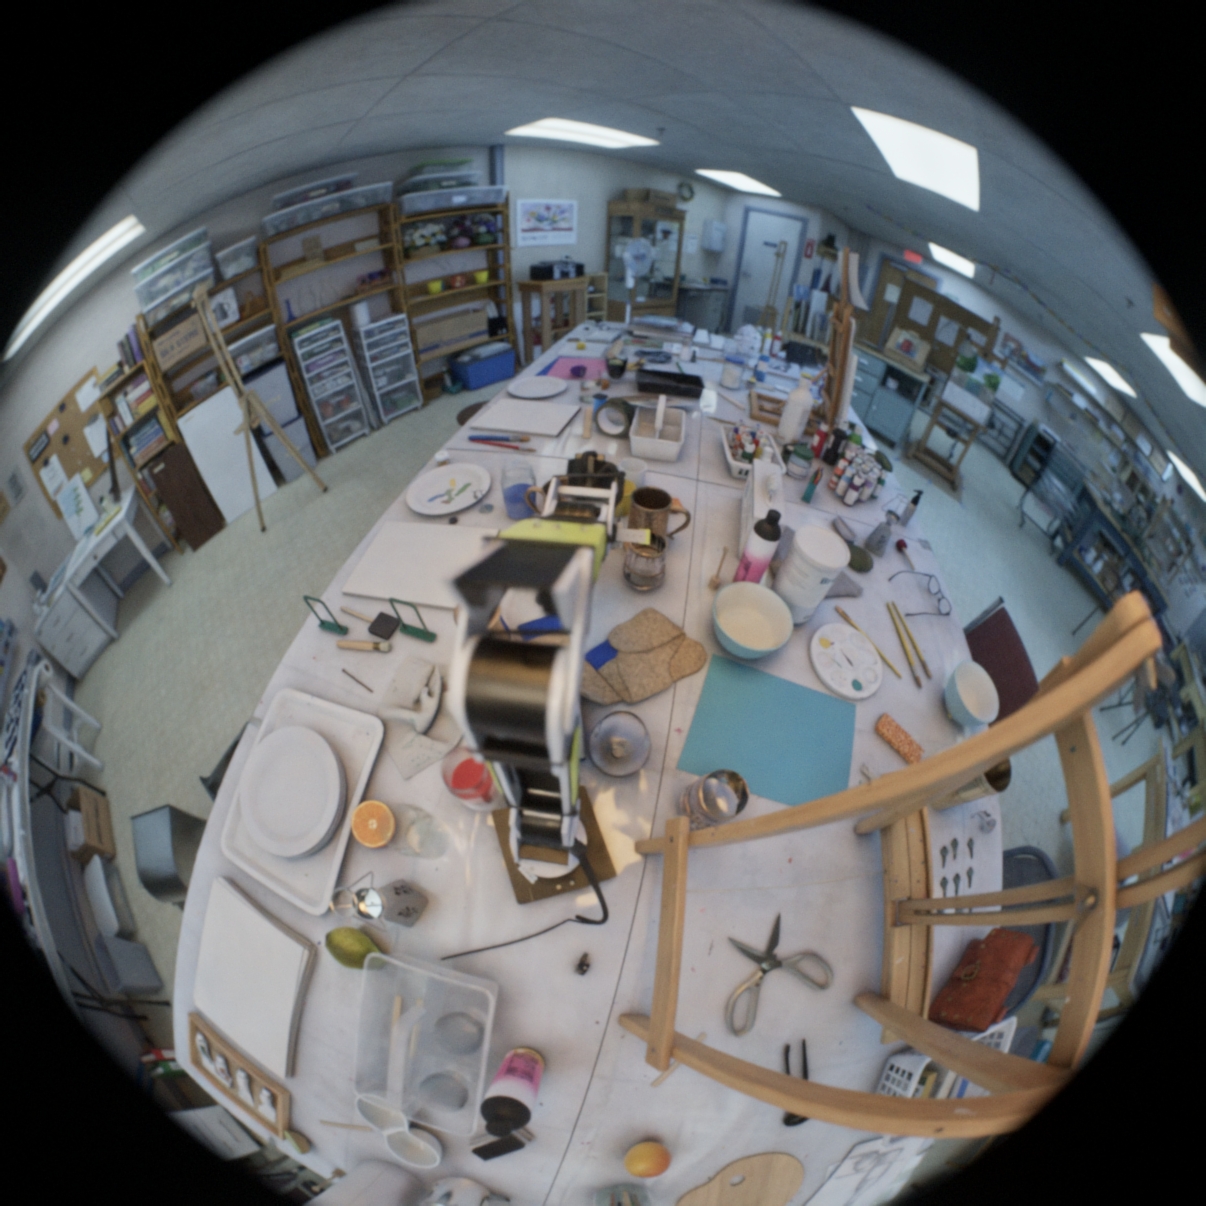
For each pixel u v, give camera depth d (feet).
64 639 3.129
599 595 2.587
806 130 2.491
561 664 0.695
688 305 13.614
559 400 4.336
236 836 1.461
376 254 6.078
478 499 3.067
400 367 8.954
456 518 2.973
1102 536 7.885
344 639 2.312
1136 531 4.019
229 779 1.664
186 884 2.099
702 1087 0.945
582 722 2.085
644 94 2.403
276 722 1.908
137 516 5.073
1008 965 0.742
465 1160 0.553
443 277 7.762
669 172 8.418
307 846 1.446
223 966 0.919
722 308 14.678
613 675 2.214
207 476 5.748
